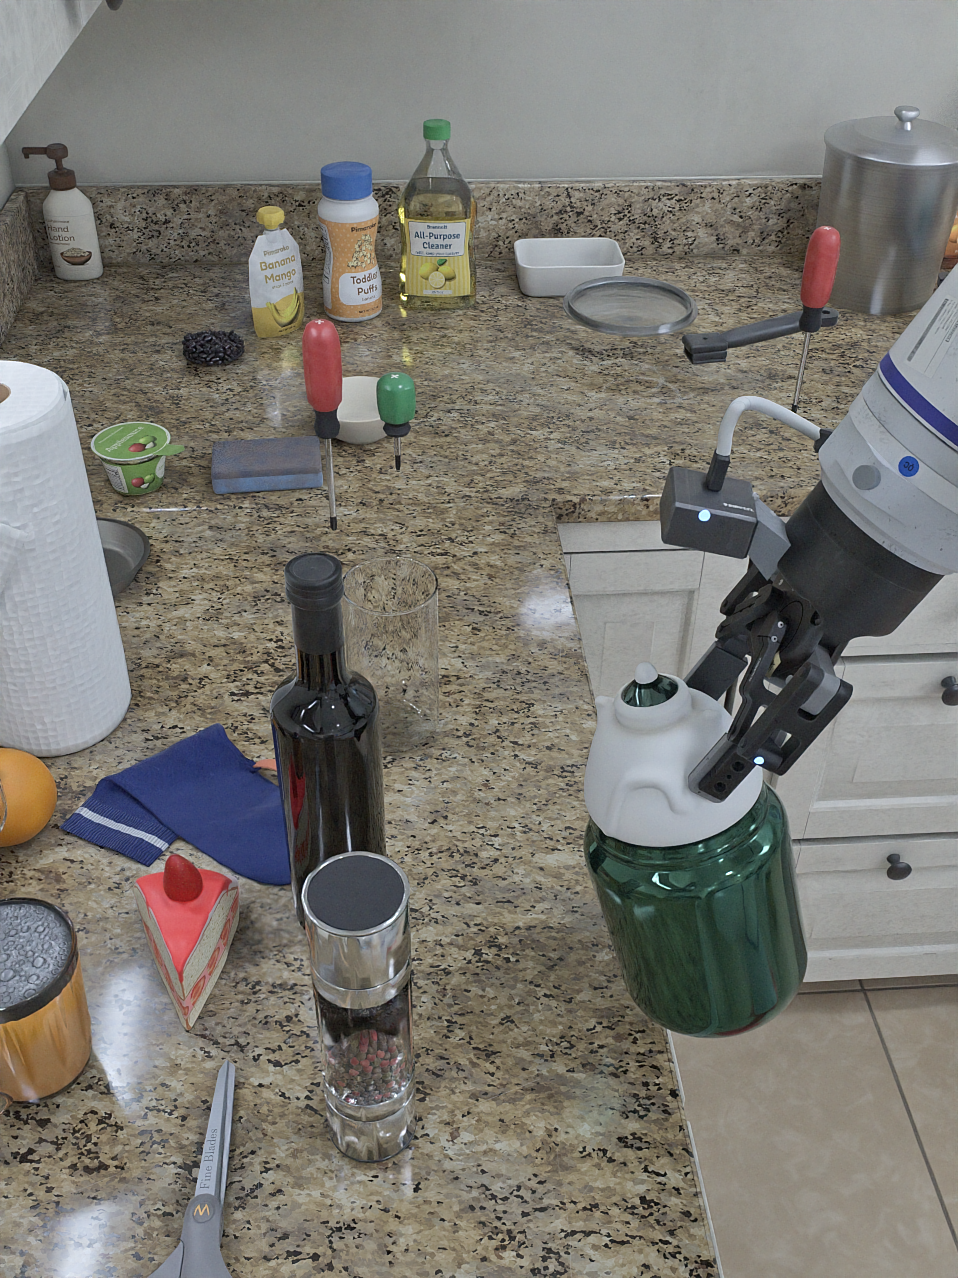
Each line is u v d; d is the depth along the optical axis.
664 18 1.618
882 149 1.538
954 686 1.436
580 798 0.957
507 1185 0.718
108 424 1.395
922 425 0.554
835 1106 1.770
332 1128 0.723
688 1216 0.705
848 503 0.583
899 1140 1.731
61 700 0.953
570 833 0.929
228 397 1.448
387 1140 0.716
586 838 0.736
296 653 0.724
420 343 1.564
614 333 1.500
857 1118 1.756
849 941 1.758
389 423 1.087
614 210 1.747
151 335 1.571
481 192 1.718
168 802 0.940
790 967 0.730
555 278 1.655
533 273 1.648
